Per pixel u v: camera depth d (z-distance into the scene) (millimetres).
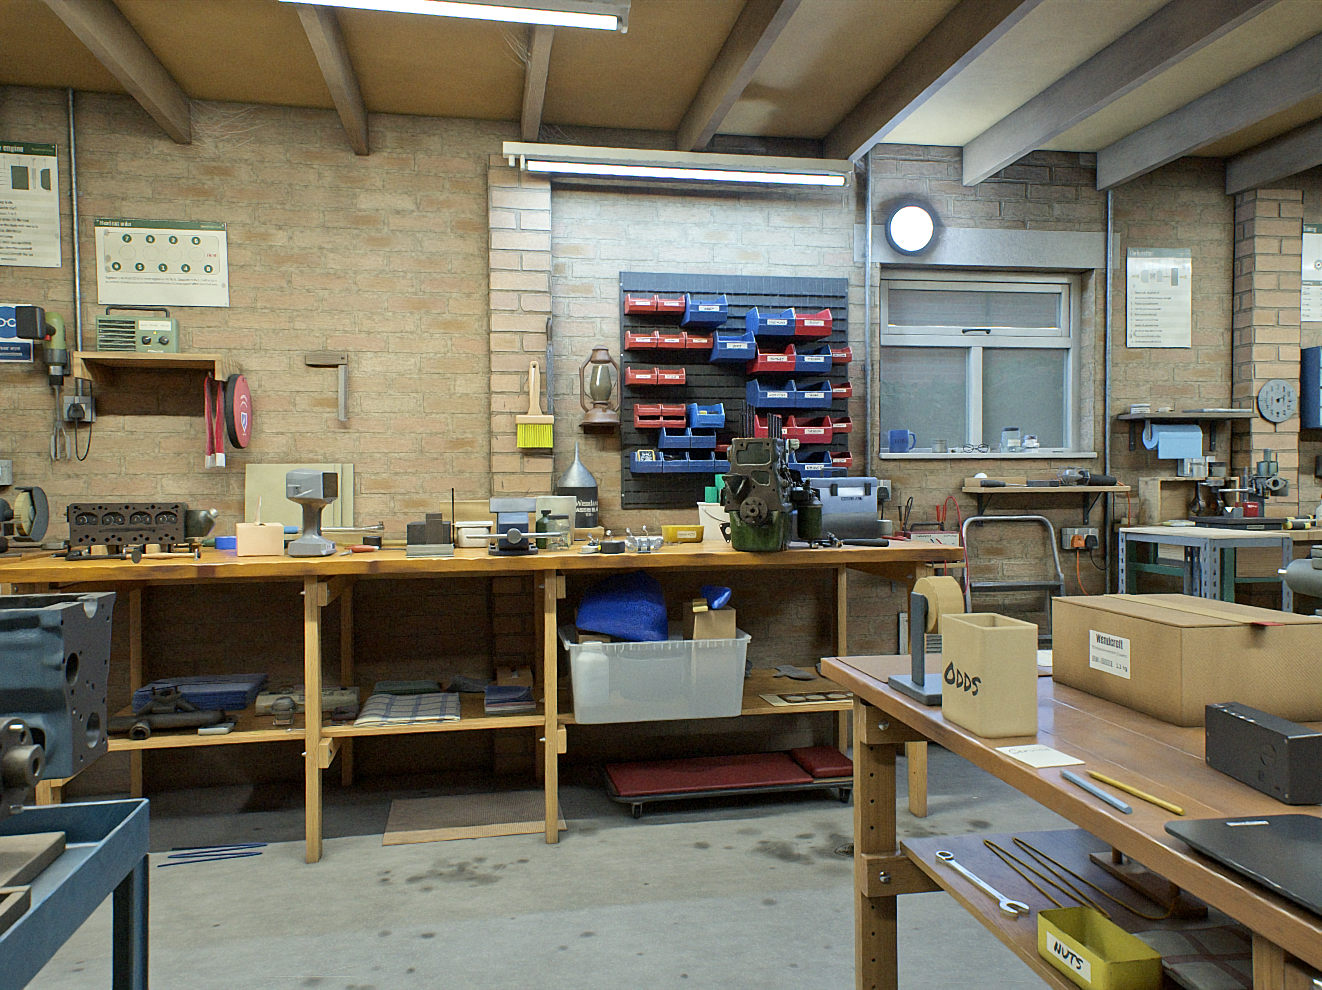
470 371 3765
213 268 3591
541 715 3143
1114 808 1073
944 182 4097
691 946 2372
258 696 3191
